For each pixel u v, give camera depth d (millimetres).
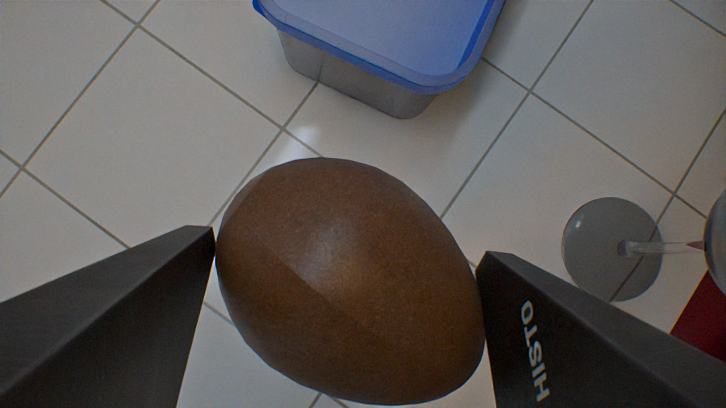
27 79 324
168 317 92
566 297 91
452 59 260
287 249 105
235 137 325
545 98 337
